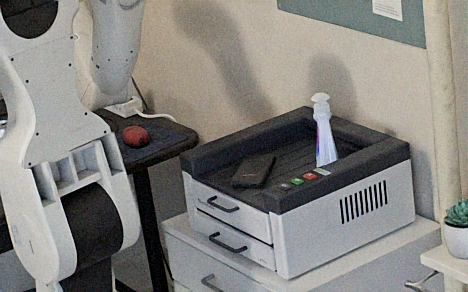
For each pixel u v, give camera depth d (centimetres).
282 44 307.1
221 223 275.0
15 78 226.7
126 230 241.2
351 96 291.2
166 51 354.4
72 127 234.3
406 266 271.0
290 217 255.9
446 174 258.9
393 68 275.5
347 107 293.9
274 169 275.7
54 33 230.0
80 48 260.5
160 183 383.4
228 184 271.5
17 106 232.1
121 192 239.8
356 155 266.9
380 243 270.7
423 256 238.0
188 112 355.4
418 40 263.8
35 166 232.6
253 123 329.4
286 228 256.0
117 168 241.9
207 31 333.3
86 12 265.0
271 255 260.9
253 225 262.9
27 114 230.2
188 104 353.9
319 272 262.5
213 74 337.8
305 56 300.9
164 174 379.3
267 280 262.6
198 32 337.1
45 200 233.2
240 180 268.6
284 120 290.1
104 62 250.7
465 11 251.1
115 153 240.5
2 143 234.2
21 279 372.2
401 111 278.1
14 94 230.8
